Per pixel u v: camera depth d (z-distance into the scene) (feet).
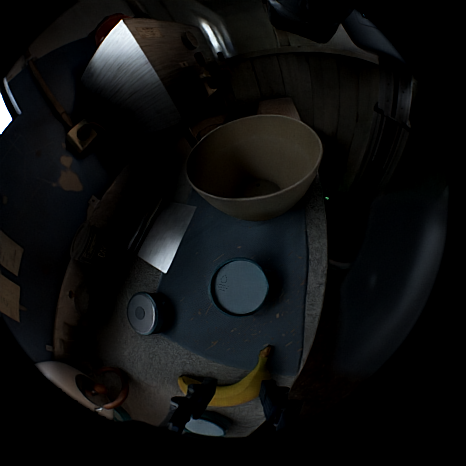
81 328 0.643
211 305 0.574
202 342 0.461
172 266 0.783
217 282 0.565
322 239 0.542
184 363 0.398
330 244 1.915
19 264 0.325
